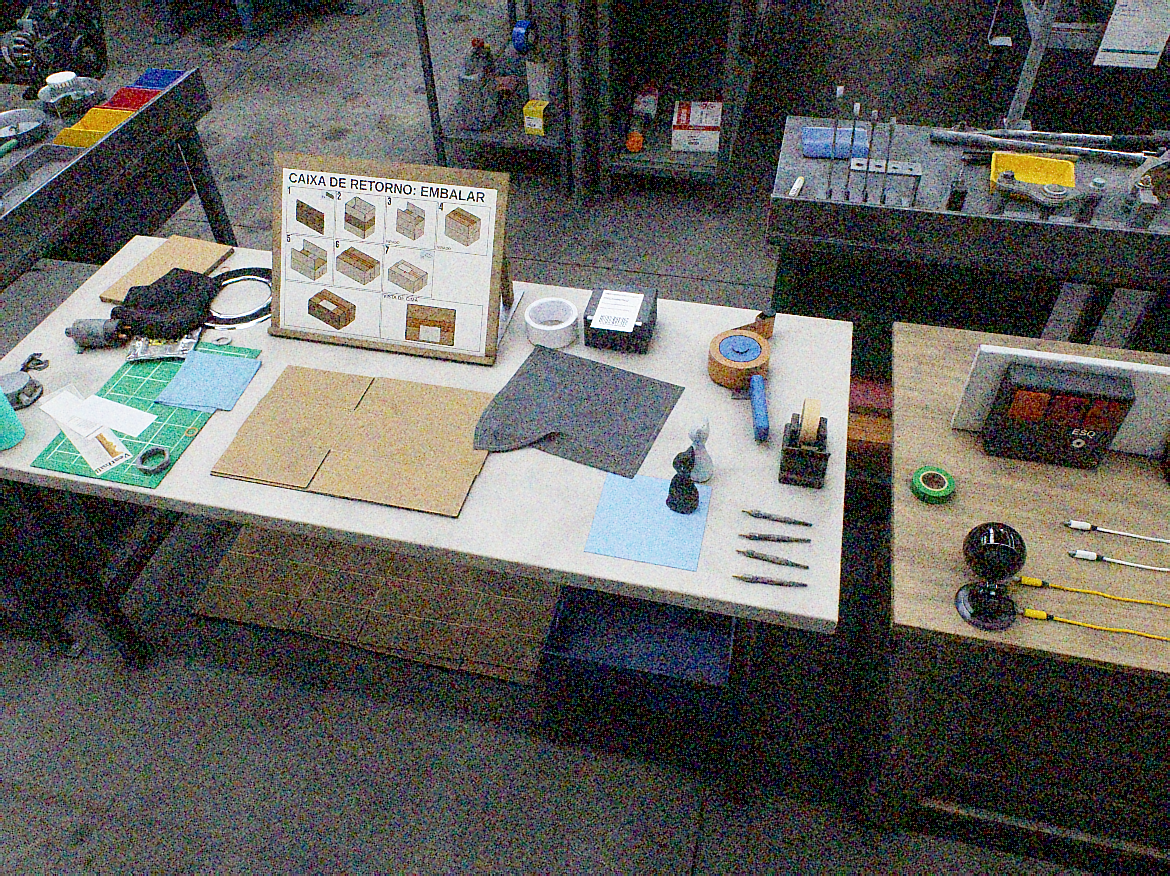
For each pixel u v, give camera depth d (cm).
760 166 369.3
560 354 165.3
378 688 204.1
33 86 321.9
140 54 475.5
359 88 436.2
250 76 450.6
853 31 467.3
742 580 128.2
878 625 190.9
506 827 180.9
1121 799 150.3
